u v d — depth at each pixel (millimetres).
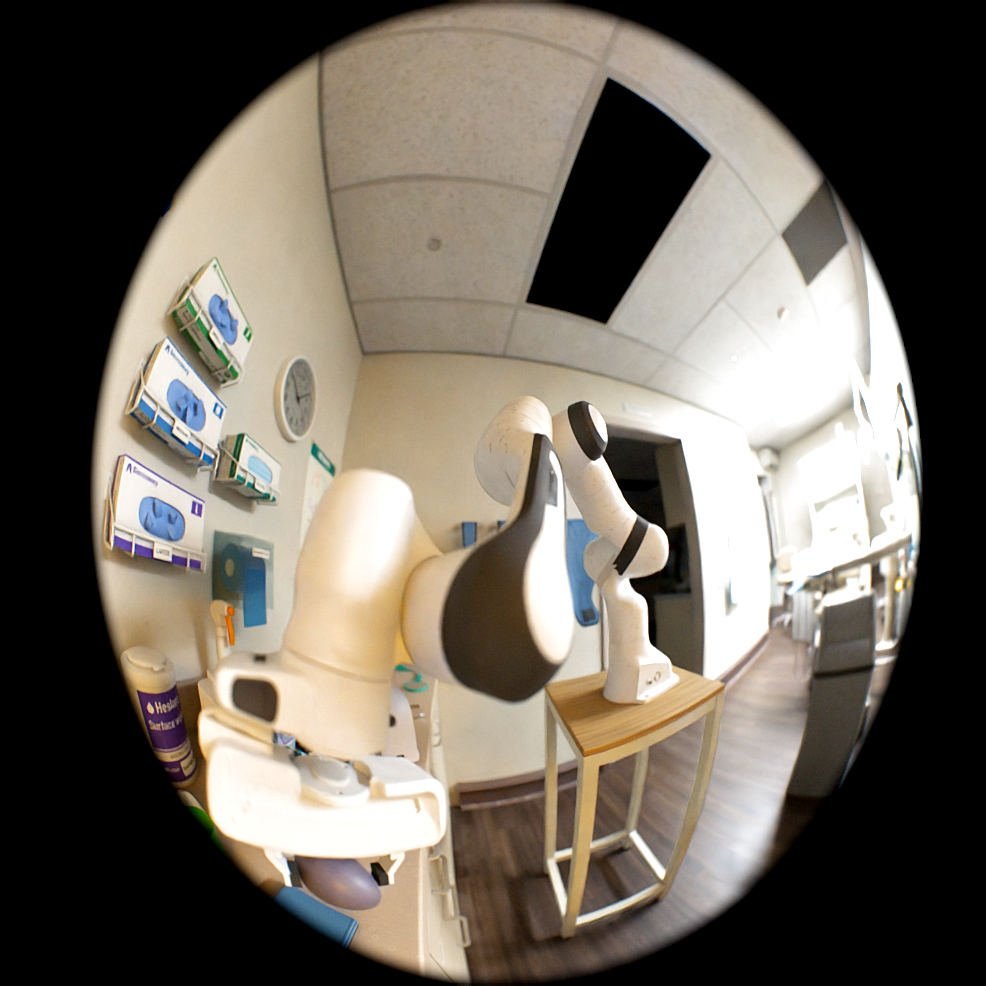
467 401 1530
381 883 59
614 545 588
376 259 900
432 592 162
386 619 151
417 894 86
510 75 247
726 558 1770
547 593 144
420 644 160
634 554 555
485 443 346
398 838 93
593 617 1264
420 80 221
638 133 380
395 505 179
